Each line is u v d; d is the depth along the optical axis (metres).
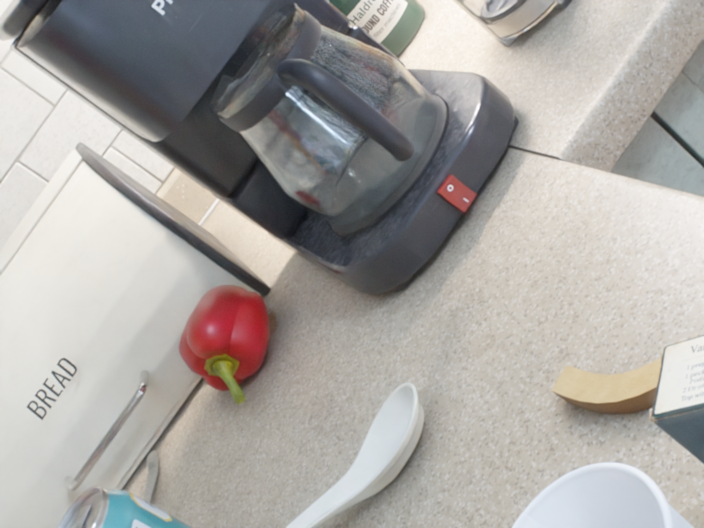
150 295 0.963
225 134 0.867
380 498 0.644
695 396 0.362
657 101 0.727
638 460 0.494
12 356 0.981
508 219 0.717
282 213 0.896
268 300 0.969
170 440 0.960
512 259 0.684
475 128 0.751
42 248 1.020
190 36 0.675
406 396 0.650
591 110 0.715
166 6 0.666
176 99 0.682
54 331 0.972
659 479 0.477
